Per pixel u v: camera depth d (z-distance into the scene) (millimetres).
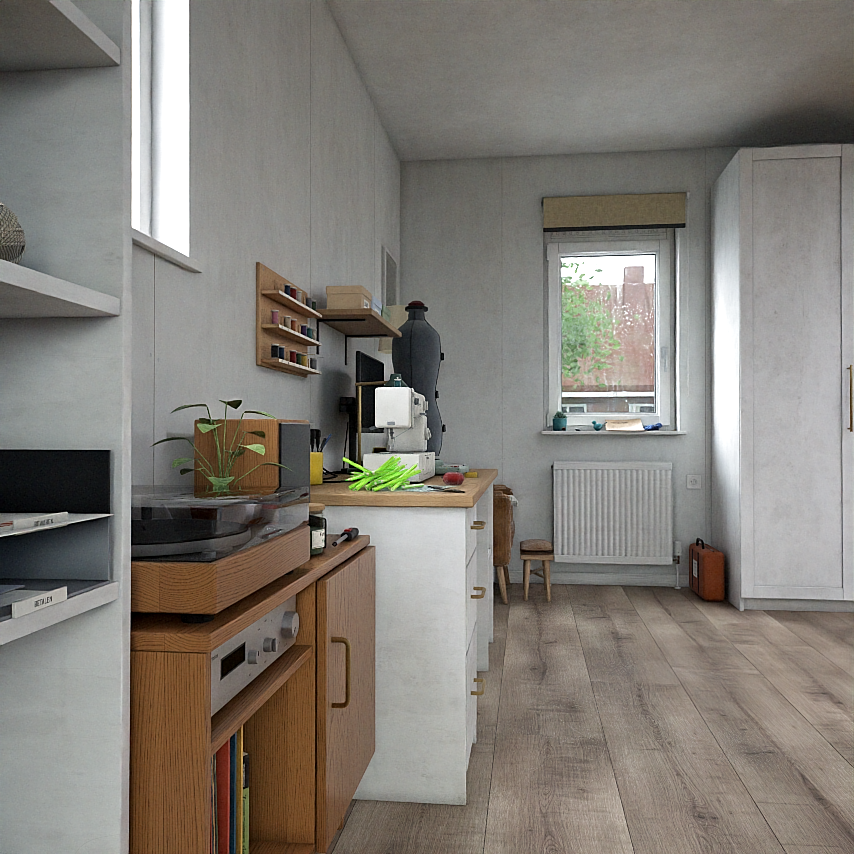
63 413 902
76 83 904
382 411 2359
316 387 2947
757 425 4007
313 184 2910
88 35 833
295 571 1356
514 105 4069
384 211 4350
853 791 1988
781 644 3377
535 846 1717
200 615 983
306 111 2821
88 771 894
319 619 1404
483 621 2984
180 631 942
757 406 4008
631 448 4707
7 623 702
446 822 1822
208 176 1955
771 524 3994
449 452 4837
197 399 1887
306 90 2822
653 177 4708
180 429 1794
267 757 1410
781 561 3986
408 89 3881
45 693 901
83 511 875
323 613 1404
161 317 1703
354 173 3599
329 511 1952
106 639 893
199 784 926
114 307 883
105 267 898
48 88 908
